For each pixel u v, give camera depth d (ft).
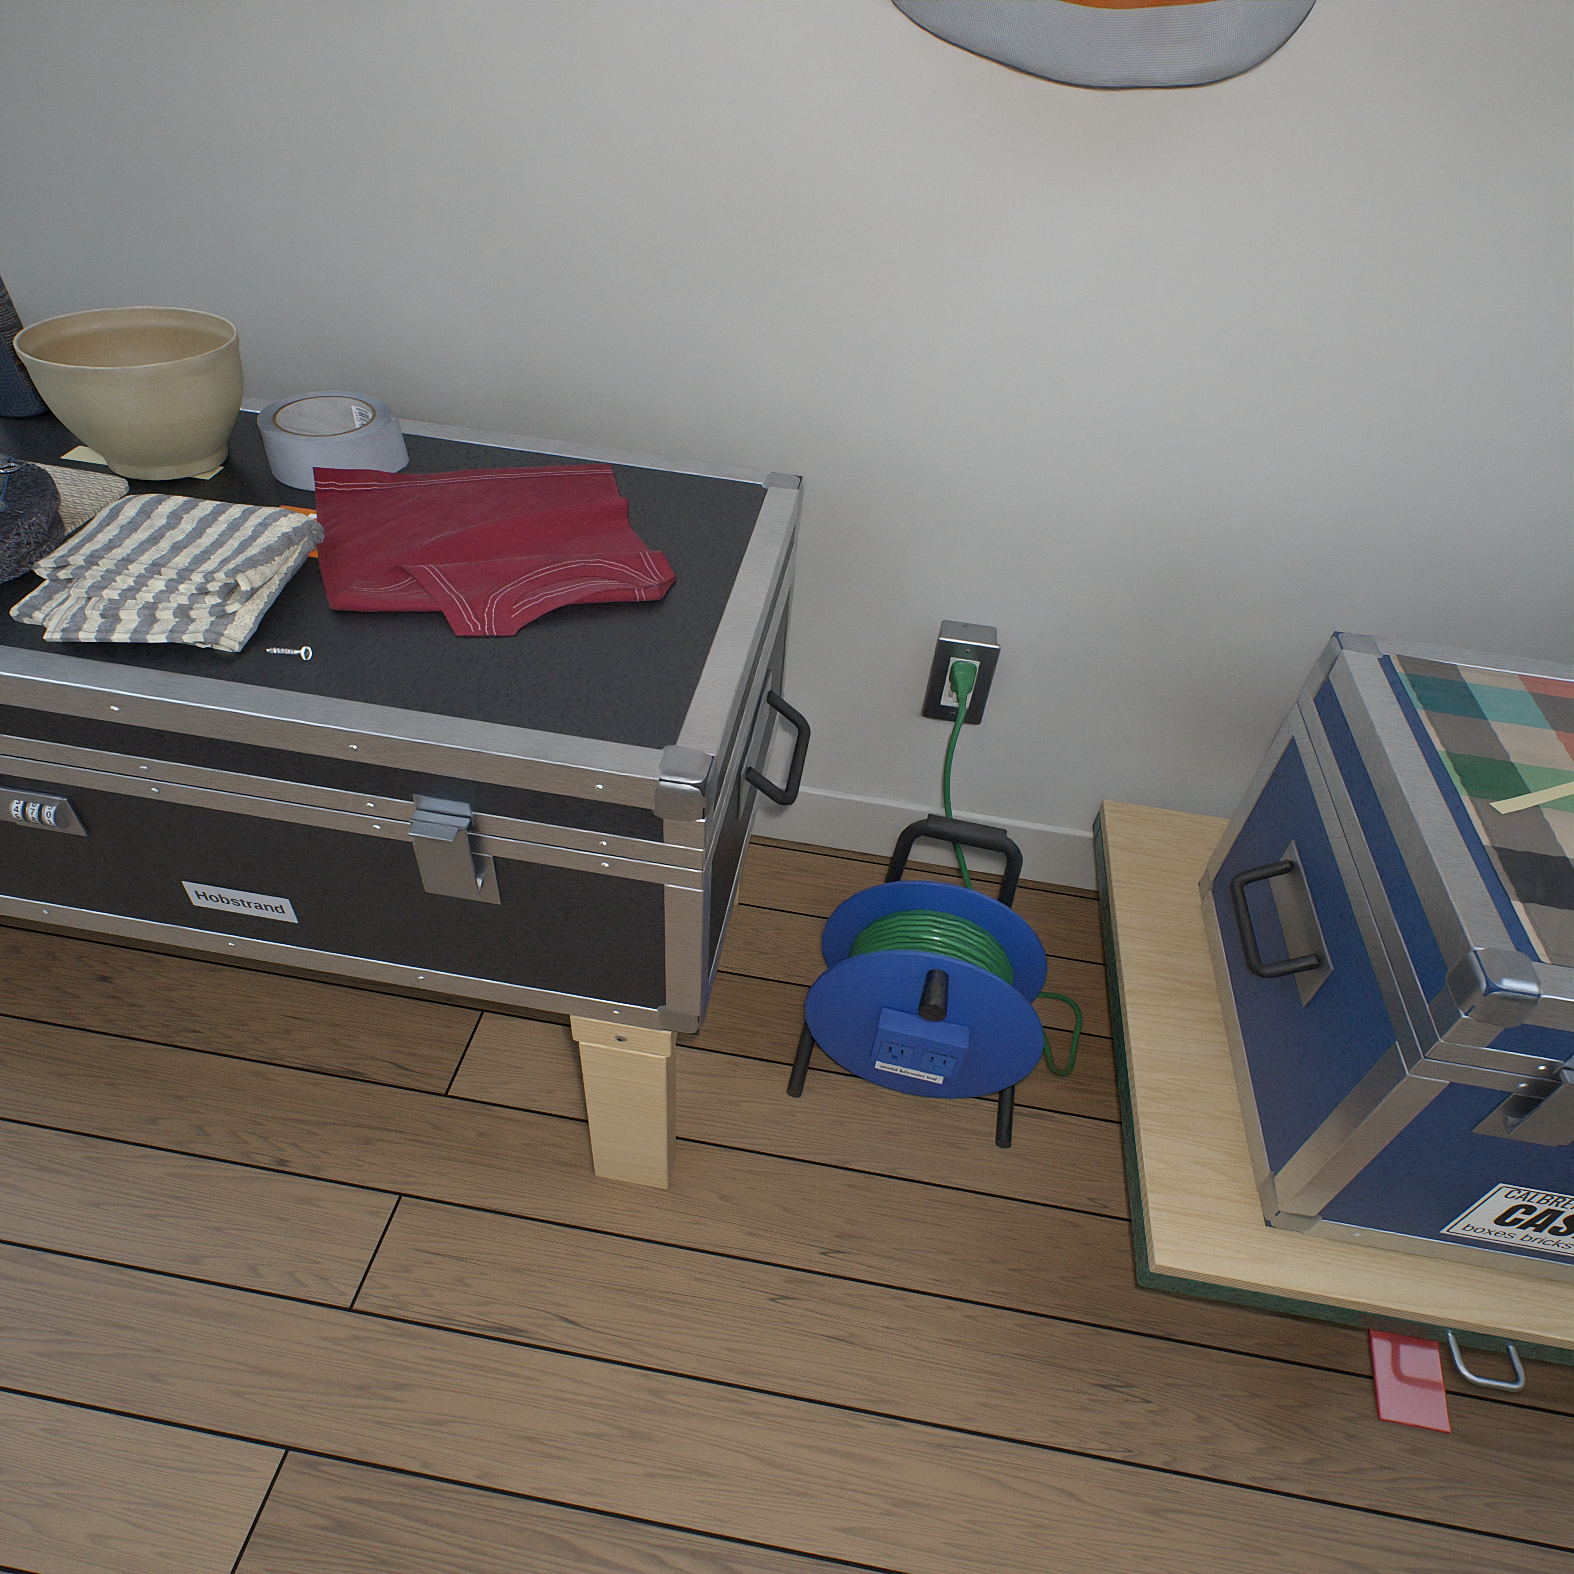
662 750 2.183
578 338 3.324
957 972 3.183
